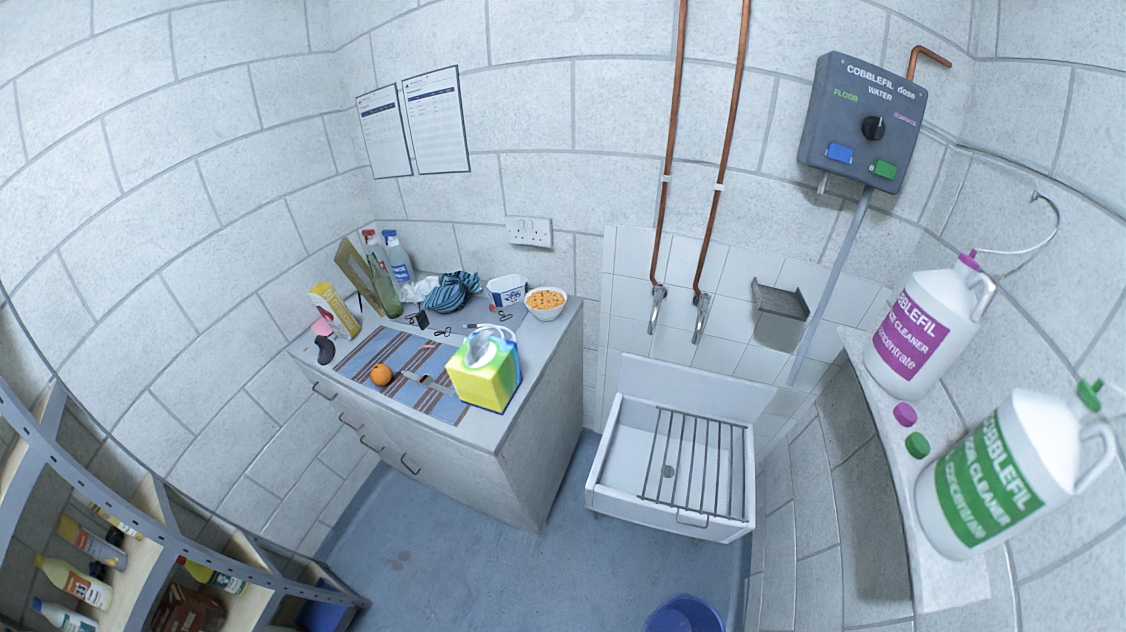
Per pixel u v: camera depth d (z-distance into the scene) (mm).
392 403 632
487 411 628
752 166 560
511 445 640
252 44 317
